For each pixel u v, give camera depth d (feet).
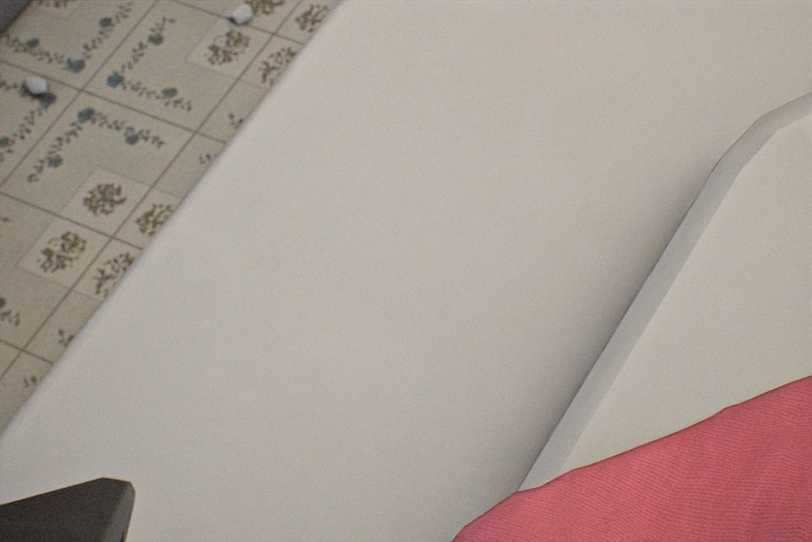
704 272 1.204
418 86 1.419
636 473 1.109
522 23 1.443
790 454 1.105
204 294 1.331
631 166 1.348
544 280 1.300
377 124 1.403
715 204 1.236
